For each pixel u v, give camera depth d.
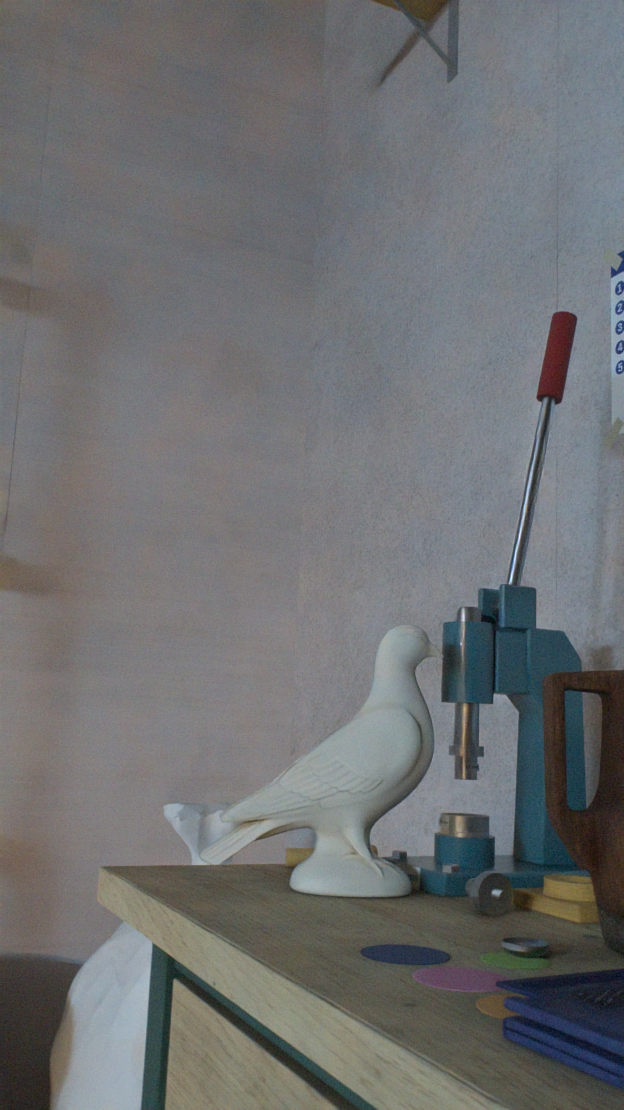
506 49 1.412
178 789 1.706
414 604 1.465
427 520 1.459
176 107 1.886
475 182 1.447
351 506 1.690
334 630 1.694
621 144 1.161
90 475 1.719
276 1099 0.620
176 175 1.866
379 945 0.613
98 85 1.826
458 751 0.884
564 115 1.269
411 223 1.612
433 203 1.553
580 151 1.230
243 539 1.820
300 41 2.023
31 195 1.745
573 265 1.217
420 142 1.616
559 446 1.201
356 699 1.594
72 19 1.823
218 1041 0.715
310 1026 0.494
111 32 1.852
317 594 1.772
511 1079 0.385
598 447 1.137
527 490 0.963
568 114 1.262
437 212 1.538
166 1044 0.821
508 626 0.909
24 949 1.569
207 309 1.854
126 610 1.712
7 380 1.682
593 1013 0.413
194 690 1.742
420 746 0.813
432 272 1.531
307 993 0.502
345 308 1.805
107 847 1.643
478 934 0.663
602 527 1.115
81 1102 1.192
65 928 1.599
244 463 1.842
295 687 1.812
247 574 1.813
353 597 1.645
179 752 1.716
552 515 1.198
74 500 1.701
